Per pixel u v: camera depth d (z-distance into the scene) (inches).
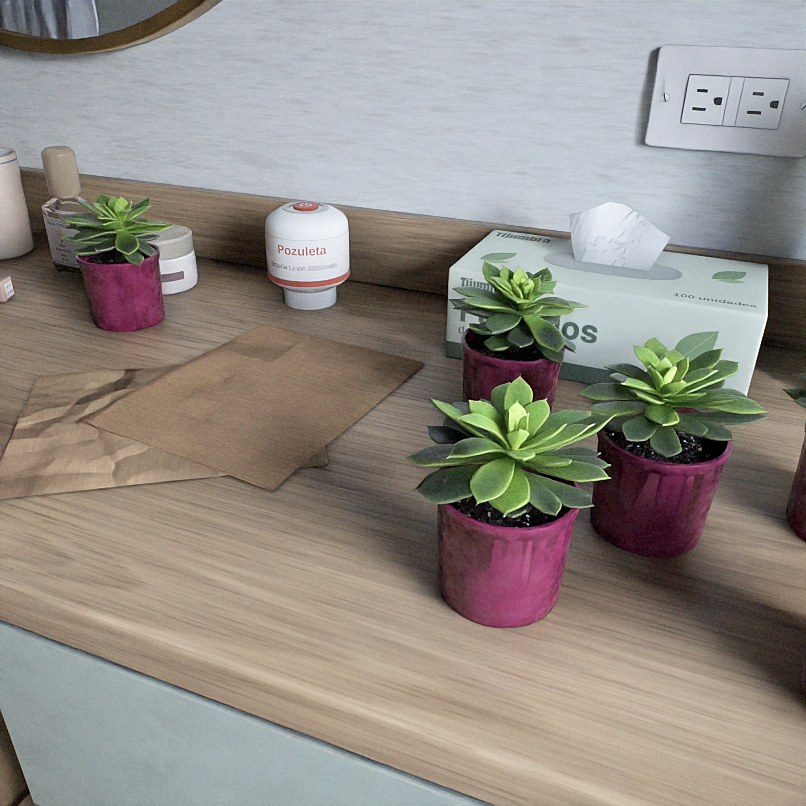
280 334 24.31
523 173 25.33
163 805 15.94
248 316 25.79
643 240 21.62
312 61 26.35
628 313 20.29
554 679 12.44
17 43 29.29
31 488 16.79
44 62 30.55
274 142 28.28
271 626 13.38
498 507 11.59
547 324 17.86
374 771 12.56
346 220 25.66
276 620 13.51
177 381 21.27
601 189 24.62
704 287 20.62
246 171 29.28
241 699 12.95
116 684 14.46
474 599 13.23
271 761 13.61
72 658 14.65
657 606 13.94
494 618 13.29
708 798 10.64
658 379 14.07
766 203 22.99
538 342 17.31
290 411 19.91
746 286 20.74
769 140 21.97
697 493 14.34
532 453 11.84
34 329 24.59
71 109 31.07
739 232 23.63
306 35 26.02
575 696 12.14
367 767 12.60
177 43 27.98
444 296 27.70
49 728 16.35
